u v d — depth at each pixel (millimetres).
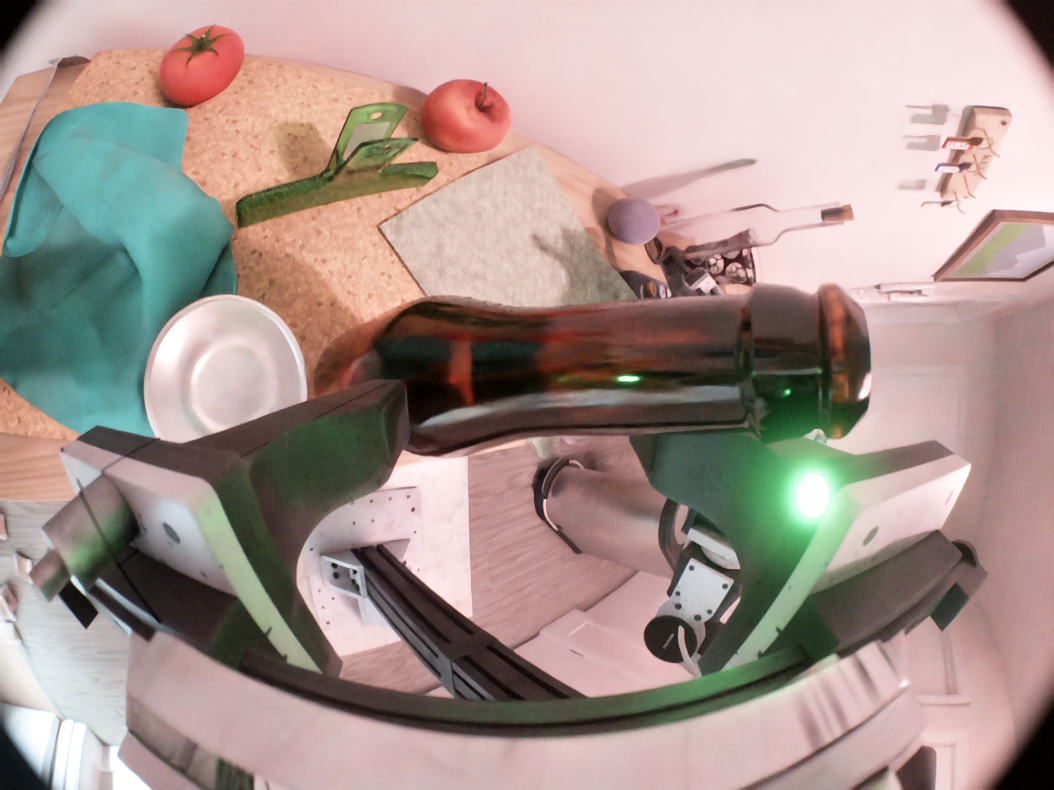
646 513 1124
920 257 444
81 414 86
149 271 96
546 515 1435
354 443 74
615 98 264
